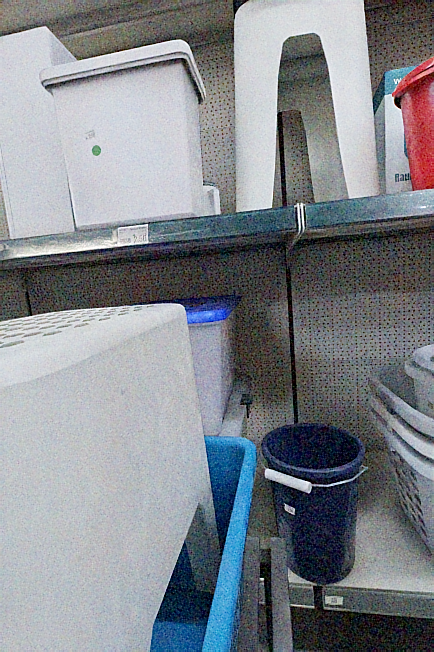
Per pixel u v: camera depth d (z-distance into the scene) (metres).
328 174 1.057
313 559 0.695
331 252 1.135
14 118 0.754
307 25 0.703
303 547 0.699
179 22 1.033
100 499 0.194
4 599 0.153
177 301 1.085
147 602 0.237
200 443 0.397
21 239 0.695
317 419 1.232
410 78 0.584
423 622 0.703
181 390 0.349
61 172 0.756
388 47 1.017
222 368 0.792
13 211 0.790
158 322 0.306
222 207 1.170
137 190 0.635
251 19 0.719
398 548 0.781
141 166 0.626
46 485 0.161
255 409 1.265
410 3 0.991
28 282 1.337
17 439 0.152
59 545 0.165
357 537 0.822
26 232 0.792
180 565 0.514
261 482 1.069
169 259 1.321
